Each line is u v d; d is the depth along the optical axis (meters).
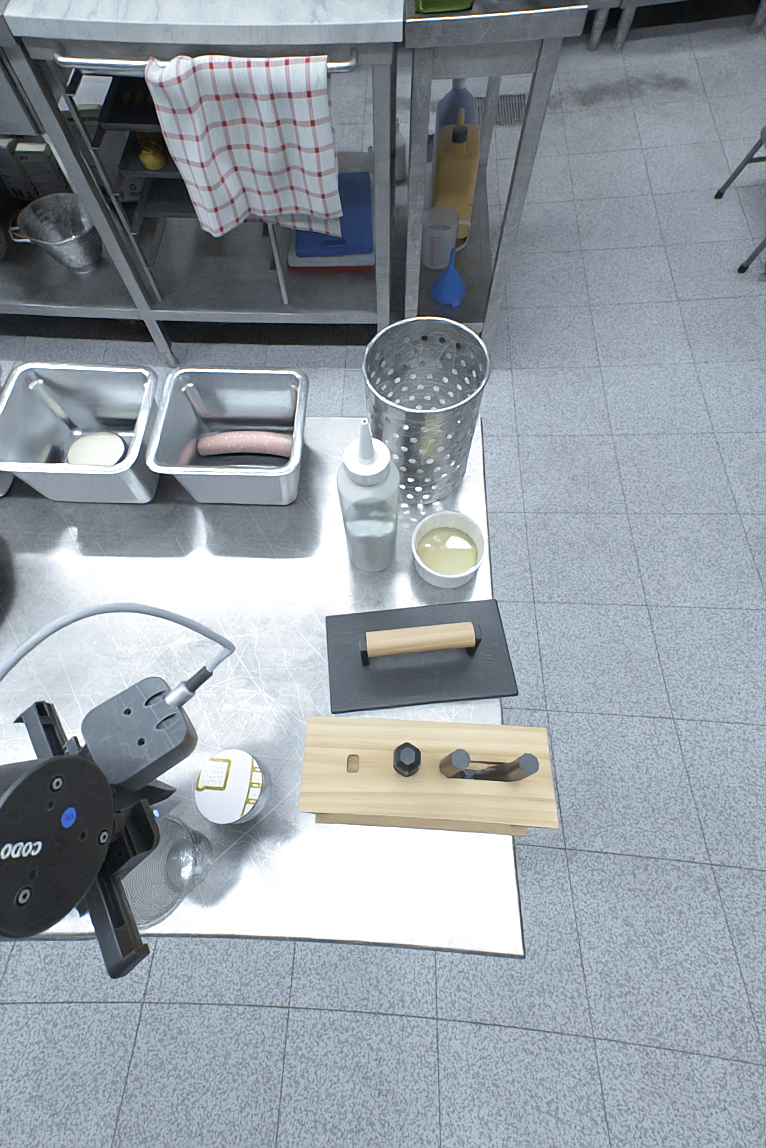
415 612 0.602
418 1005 1.151
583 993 1.152
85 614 0.243
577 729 1.372
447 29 1.149
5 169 1.962
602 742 1.357
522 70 1.222
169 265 1.883
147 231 1.965
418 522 0.664
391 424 0.553
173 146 1.308
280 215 1.464
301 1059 1.126
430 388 0.665
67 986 1.197
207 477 0.620
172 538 0.668
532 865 1.247
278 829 0.518
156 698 0.309
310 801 0.418
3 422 0.638
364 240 1.821
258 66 1.179
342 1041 1.134
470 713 0.558
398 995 1.159
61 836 0.230
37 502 0.700
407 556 0.643
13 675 0.599
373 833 0.513
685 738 1.356
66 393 0.696
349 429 0.736
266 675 0.585
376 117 1.295
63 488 0.658
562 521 1.644
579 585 1.547
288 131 1.269
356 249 1.805
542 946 1.185
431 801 0.414
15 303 1.815
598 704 1.397
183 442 0.666
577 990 1.154
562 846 1.262
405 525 0.663
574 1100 1.090
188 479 0.627
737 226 2.188
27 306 1.815
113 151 1.900
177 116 1.247
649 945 1.183
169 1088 1.121
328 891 0.495
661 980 1.159
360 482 0.480
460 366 0.612
